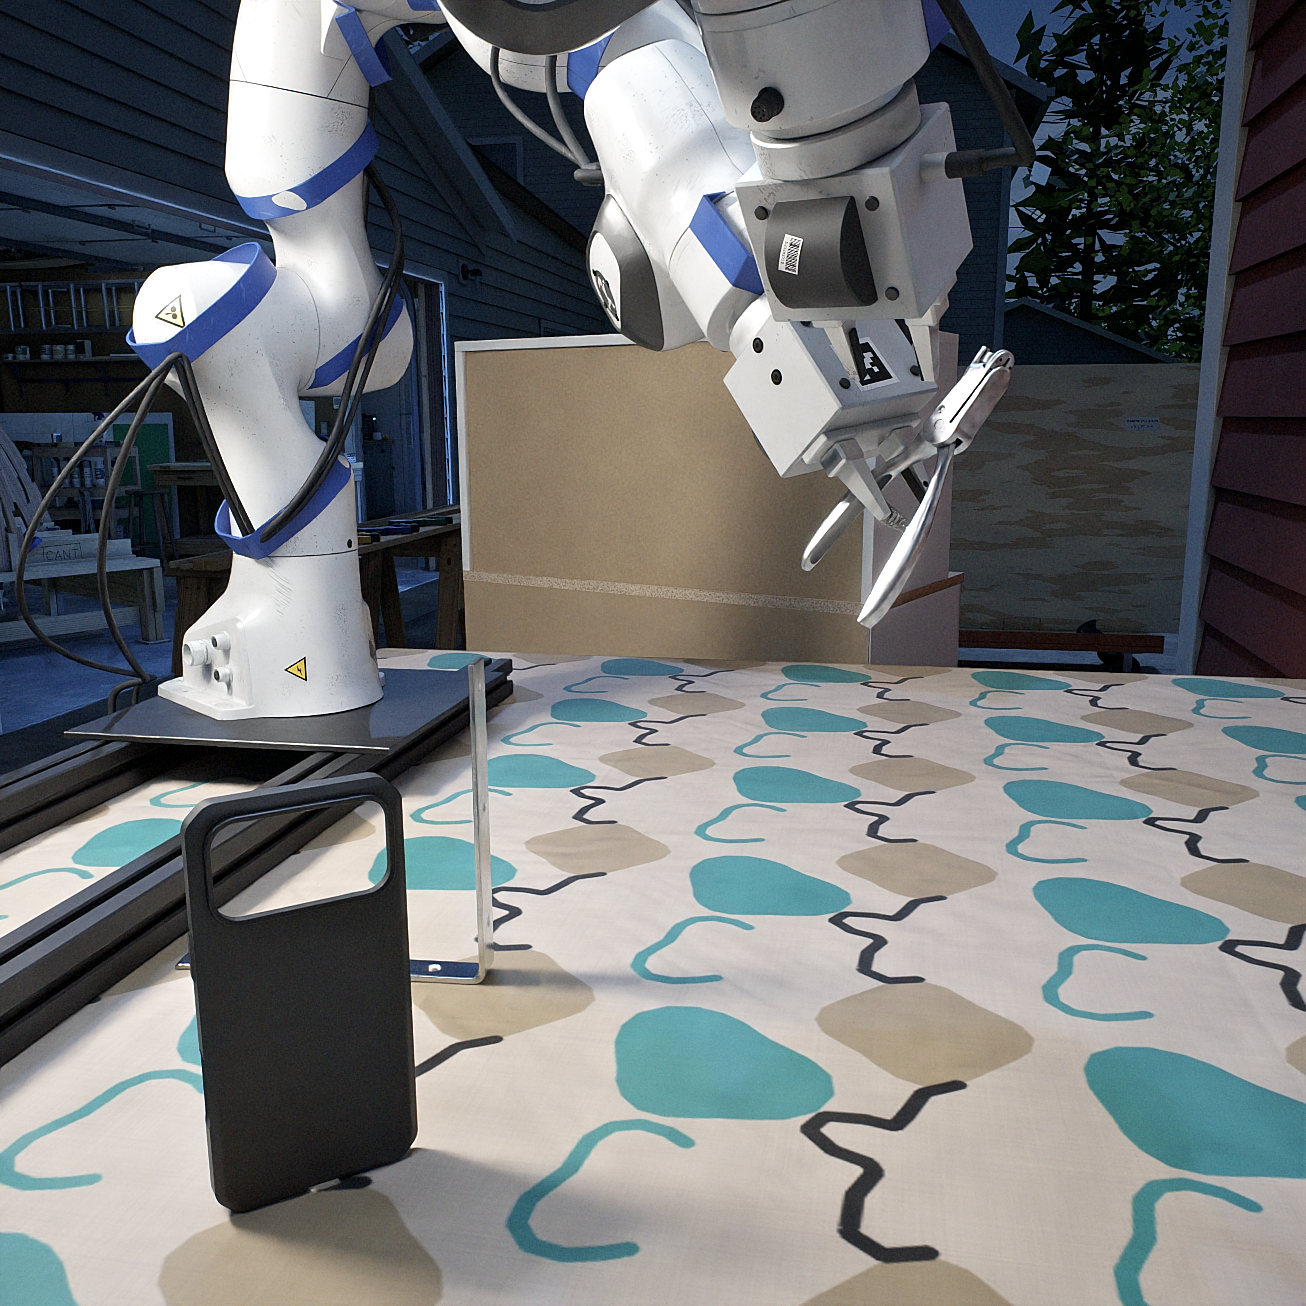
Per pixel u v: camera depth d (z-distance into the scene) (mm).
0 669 5748
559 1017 625
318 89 954
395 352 1103
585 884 802
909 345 655
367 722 1044
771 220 519
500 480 1932
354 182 1010
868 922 740
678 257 666
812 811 948
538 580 1913
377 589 5056
